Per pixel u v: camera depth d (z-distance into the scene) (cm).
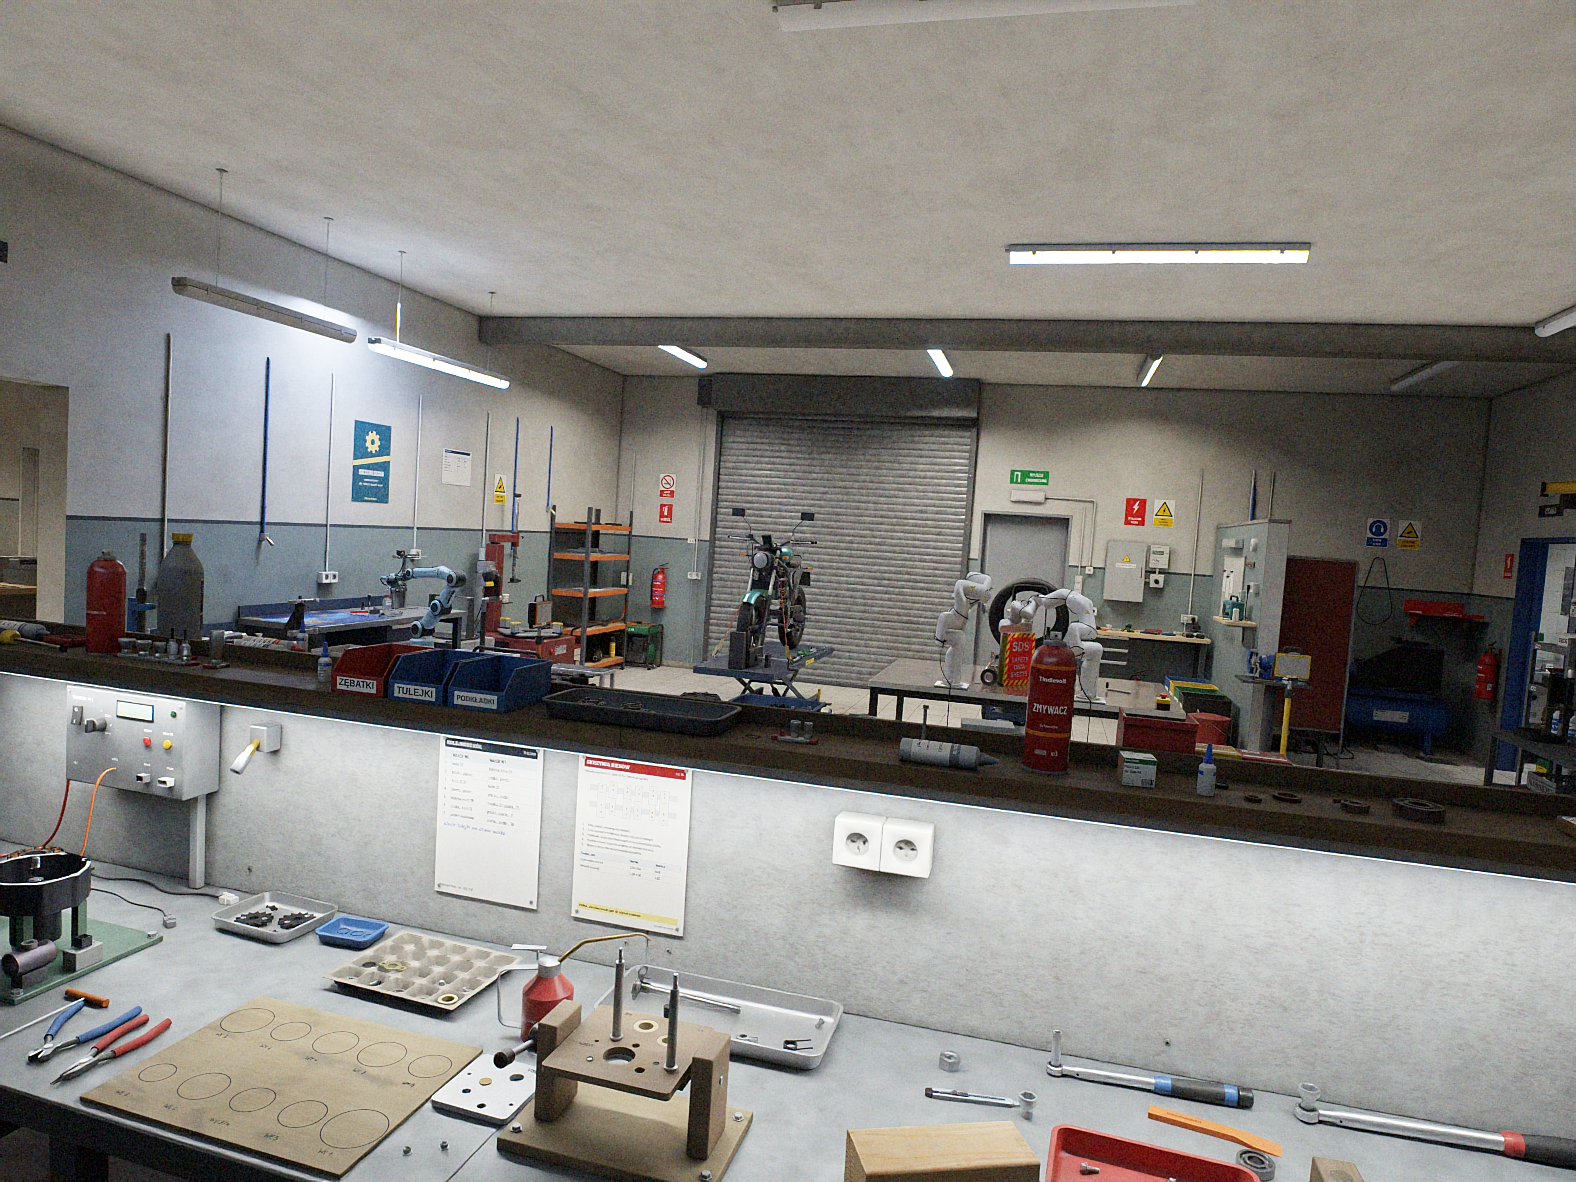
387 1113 122.8
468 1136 120.3
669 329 808.1
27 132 465.1
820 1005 156.4
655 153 449.8
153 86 404.9
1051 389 1017.5
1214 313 673.9
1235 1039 142.8
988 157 428.8
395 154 470.4
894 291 675.2
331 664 173.5
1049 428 1019.7
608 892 168.5
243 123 441.0
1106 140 402.0
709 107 396.2
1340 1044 139.0
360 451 720.7
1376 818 125.0
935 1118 130.8
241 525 619.2
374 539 744.3
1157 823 131.1
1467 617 882.7
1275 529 748.3
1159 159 417.4
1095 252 539.2
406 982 156.1
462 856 176.0
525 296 763.7
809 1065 140.2
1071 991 148.8
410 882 179.7
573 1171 115.2
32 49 374.7
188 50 370.0
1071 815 134.0
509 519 928.7
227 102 418.0
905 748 140.0
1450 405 920.3
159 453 557.1
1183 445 985.6
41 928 155.1
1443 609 929.2
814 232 553.9
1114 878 146.4
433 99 404.0
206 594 597.1
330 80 390.8
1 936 161.4
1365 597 947.2
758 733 153.7
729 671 776.5
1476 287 566.6
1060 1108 134.9
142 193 532.2
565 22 334.1
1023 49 332.4
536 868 172.1
